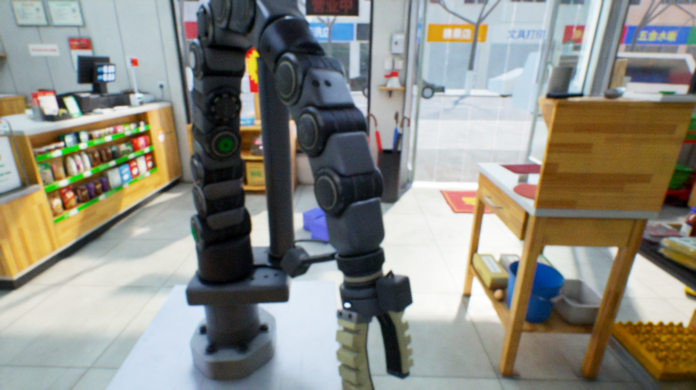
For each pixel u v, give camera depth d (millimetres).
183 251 2512
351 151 298
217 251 584
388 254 2506
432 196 3650
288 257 371
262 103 576
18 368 1533
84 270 2266
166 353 696
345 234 296
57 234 2296
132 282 2147
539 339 1735
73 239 2429
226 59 464
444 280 2207
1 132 1945
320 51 337
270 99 568
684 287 2168
